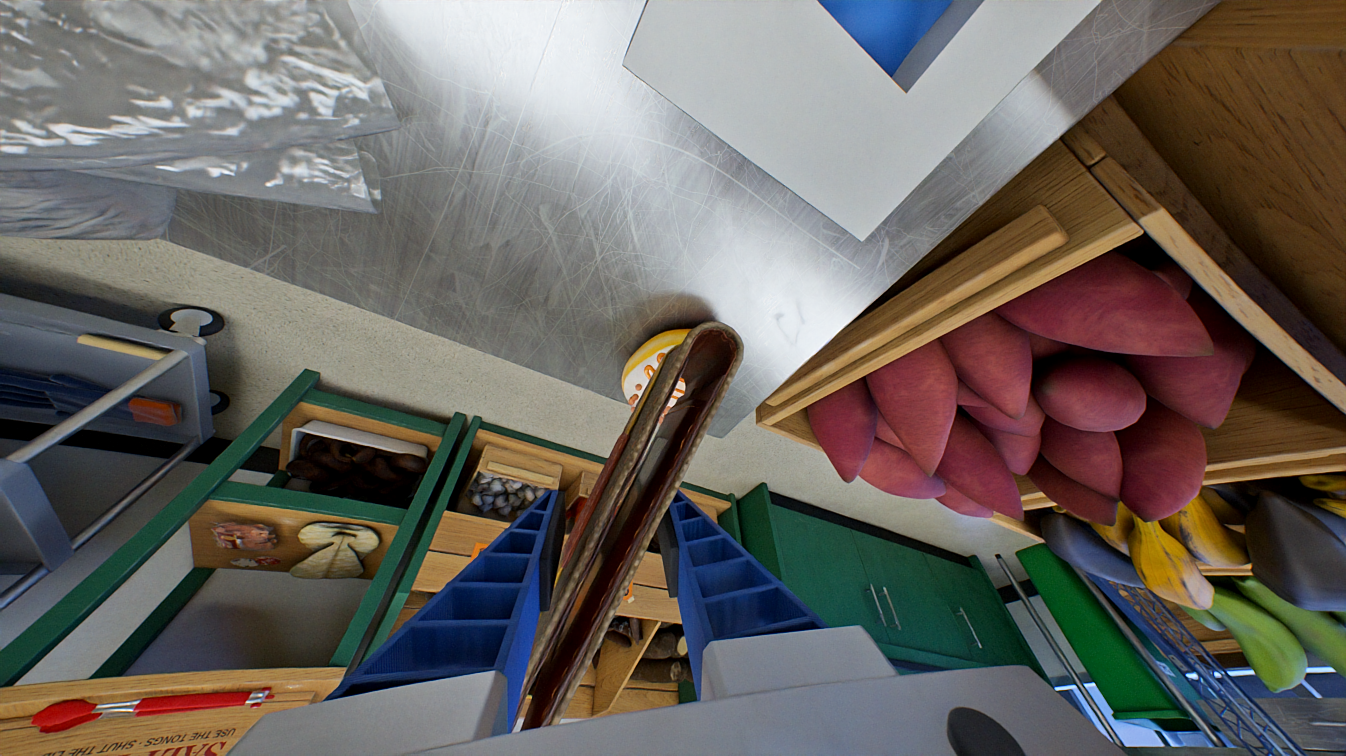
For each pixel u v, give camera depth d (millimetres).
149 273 1168
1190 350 241
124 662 1226
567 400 1582
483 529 1371
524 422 1656
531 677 92
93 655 1243
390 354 1386
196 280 1183
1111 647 2307
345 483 1472
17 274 1166
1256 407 416
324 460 1397
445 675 62
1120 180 238
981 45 146
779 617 82
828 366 355
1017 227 259
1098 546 612
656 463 121
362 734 53
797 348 328
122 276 1172
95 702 910
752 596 81
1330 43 174
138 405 1220
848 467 368
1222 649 2082
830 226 259
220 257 256
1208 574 698
